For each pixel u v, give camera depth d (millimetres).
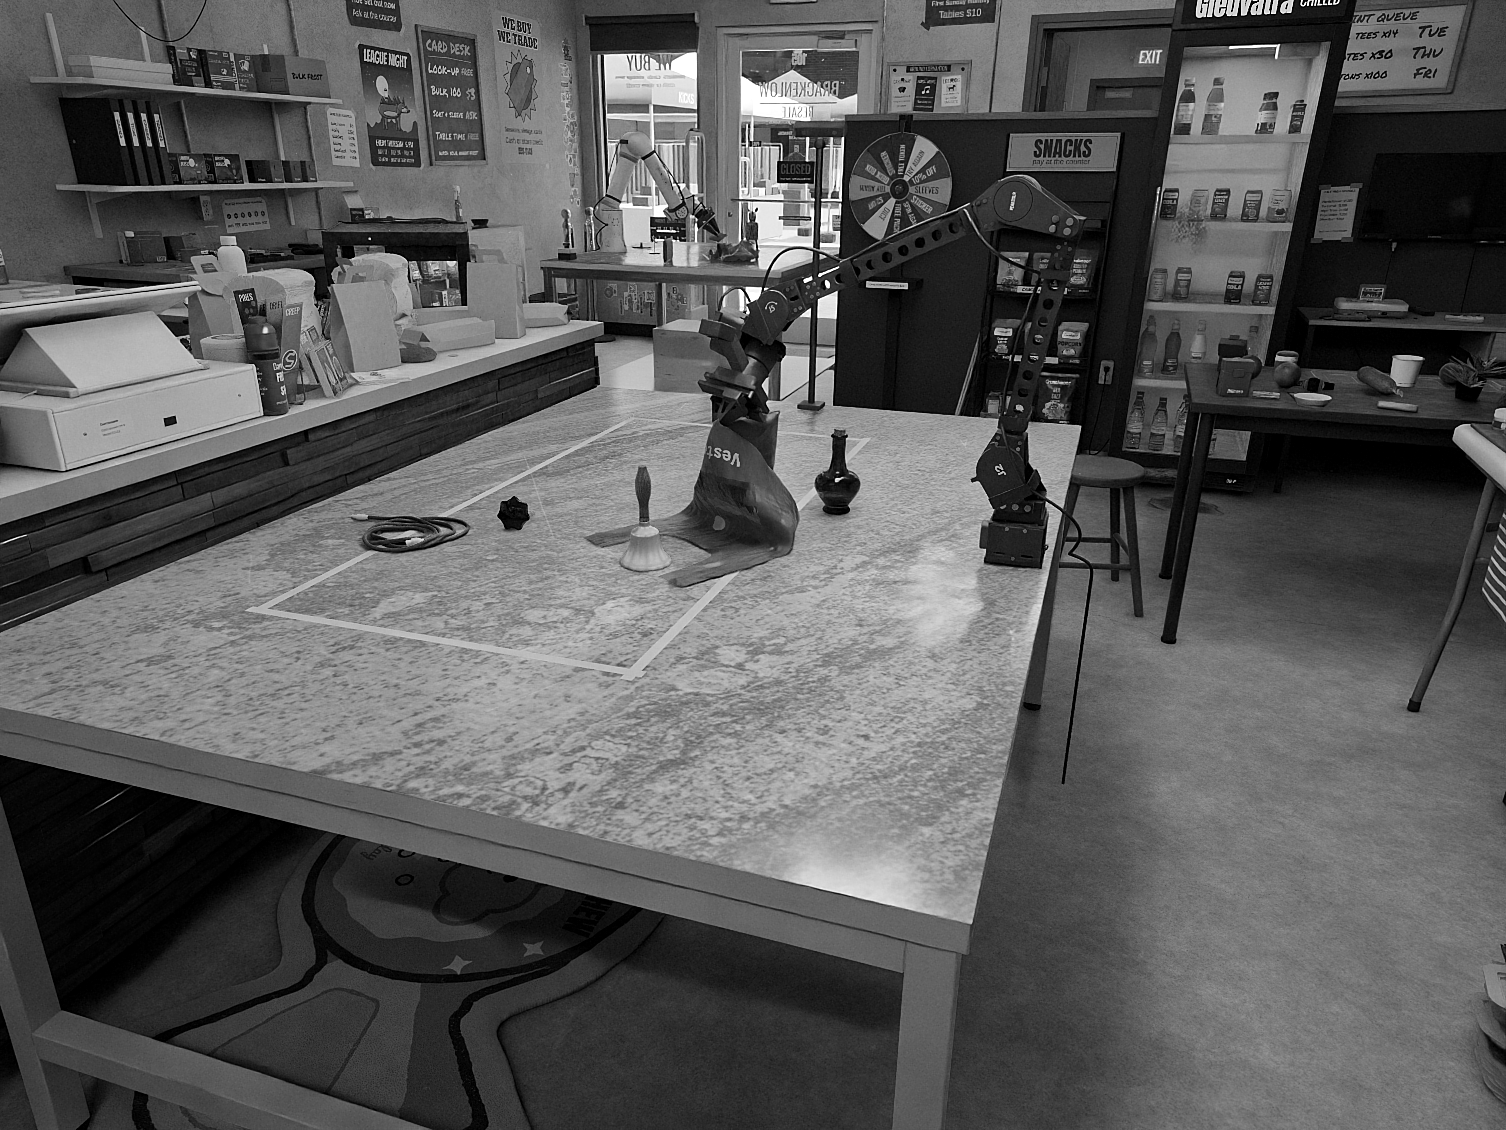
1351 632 3273
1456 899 2107
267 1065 1684
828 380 6899
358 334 2349
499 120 7062
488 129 6958
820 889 932
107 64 4182
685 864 973
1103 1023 1791
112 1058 1436
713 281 4926
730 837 999
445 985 1841
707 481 1737
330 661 1339
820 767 1114
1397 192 4436
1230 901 2087
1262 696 2879
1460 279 4535
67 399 1649
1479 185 4340
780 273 4795
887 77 7218
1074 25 6769
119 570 1723
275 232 5363
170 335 1862
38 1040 1478
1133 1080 1684
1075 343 4887
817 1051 1727
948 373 5384
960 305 5249
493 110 6985
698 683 1289
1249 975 1901
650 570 1636
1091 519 4273
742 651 1374
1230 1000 1845
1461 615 3402
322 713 1215
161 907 1892
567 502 1958
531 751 1140
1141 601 3354
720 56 7599
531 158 7479
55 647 1373
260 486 1976
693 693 1265
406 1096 1629
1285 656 3111
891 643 1400
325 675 1303
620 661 1344
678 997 1833
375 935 1957
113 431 1688
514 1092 1635
